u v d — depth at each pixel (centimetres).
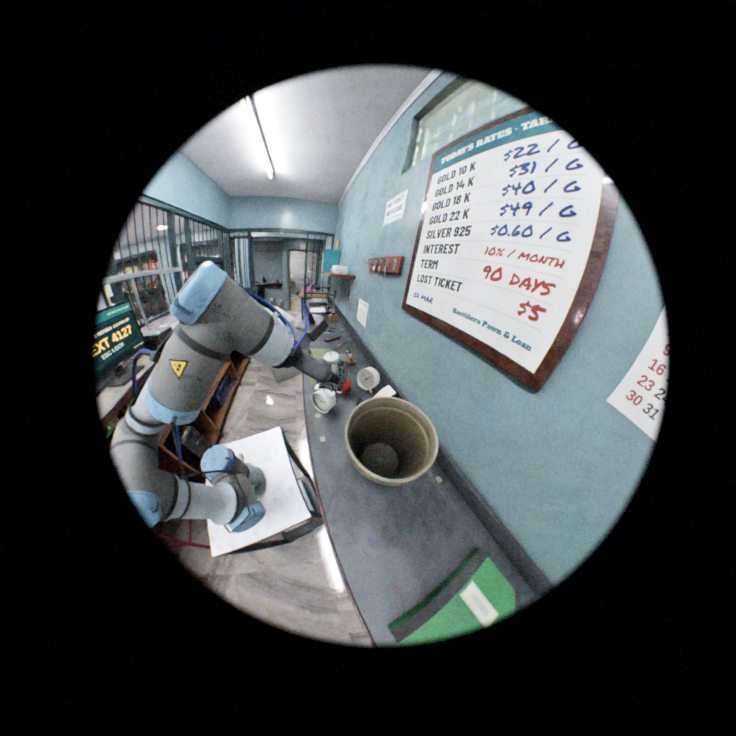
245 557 30.5
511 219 18.5
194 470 46.4
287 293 425.4
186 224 52.4
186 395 7.4
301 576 33.6
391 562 18.9
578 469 11.3
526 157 9.6
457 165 22.9
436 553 20.5
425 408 53.9
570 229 10.1
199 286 6.4
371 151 63.4
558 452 15.6
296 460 66.8
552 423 17.7
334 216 182.2
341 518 27.3
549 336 17.8
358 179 94.8
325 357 32.9
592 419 11.1
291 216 155.1
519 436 23.7
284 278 393.1
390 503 32.9
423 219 40.4
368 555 20.0
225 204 92.5
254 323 12.3
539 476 17.8
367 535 24.4
